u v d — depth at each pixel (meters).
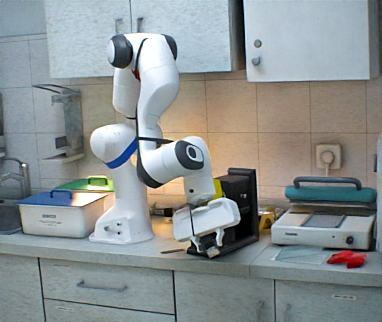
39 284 2.225
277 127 2.412
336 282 1.794
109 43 1.952
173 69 1.860
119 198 2.177
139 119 1.875
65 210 2.244
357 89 2.273
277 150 2.427
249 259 1.934
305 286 1.846
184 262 1.971
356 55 1.999
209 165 1.861
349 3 1.979
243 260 1.928
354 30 1.988
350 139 2.313
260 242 2.097
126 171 2.143
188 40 2.145
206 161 1.854
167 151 1.783
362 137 2.295
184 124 2.557
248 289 1.917
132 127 2.152
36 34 2.765
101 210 2.349
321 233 1.968
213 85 2.482
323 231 1.965
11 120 2.885
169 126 2.584
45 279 2.210
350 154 2.322
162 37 1.990
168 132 2.590
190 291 1.995
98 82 2.676
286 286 1.868
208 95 2.497
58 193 2.432
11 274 2.268
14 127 2.885
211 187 1.827
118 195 2.178
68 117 2.756
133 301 2.084
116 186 2.176
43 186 2.877
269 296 1.895
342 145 2.328
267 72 2.120
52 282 2.201
